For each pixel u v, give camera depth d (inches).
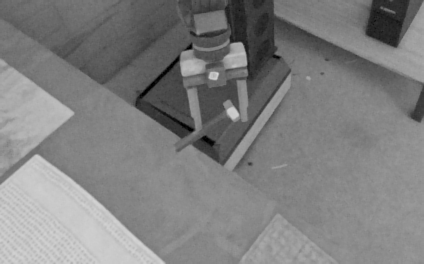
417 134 76.42
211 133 64.03
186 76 27.79
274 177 69.94
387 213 66.02
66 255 31.31
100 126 39.44
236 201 34.58
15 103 40.98
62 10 68.58
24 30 64.05
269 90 72.54
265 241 32.23
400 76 86.22
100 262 31.01
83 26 73.54
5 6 60.07
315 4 90.58
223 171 36.45
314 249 31.89
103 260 31.11
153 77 84.76
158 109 67.02
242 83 29.50
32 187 34.99
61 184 35.23
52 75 43.72
